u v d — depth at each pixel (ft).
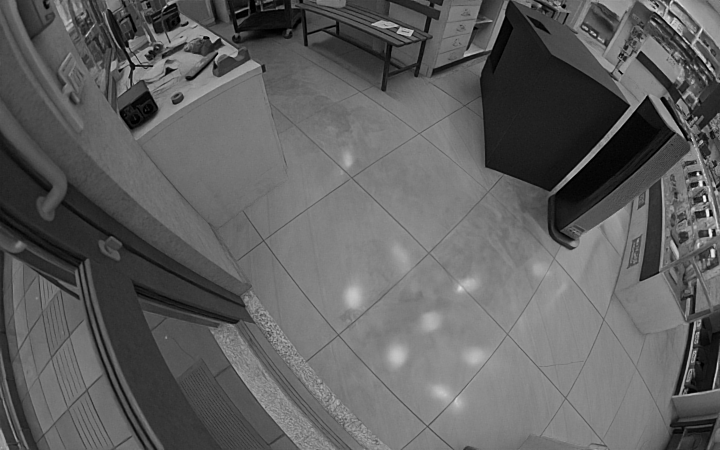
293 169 4.825
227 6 8.316
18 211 0.400
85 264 0.833
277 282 3.869
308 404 2.647
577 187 3.897
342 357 3.434
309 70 6.425
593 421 2.730
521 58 3.678
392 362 3.430
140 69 2.831
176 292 1.757
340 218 4.414
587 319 3.708
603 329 3.591
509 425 2.933
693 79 5.768
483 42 7.029
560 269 4.170
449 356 3.482
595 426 2.668
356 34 7.260
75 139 0.782
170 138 2.414
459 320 3.733
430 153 5.187
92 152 0.958
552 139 3.850
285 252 4.091
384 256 4.154
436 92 6.227
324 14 5.438
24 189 0.461
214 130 2.832
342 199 4.582
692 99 6.739
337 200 4.567
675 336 3.262
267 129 3.489
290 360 3.352
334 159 4.974
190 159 2.847
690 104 7.063
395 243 4.263
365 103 5.806
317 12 5.547
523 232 4.486
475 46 7.285
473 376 3.338
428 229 4.405
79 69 0.870
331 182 4.729
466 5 4.712
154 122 2.179
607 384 3.049
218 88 2.448
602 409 2.815
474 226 4.480
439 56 5.861
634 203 5.106
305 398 2.750
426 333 3.635
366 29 4.963
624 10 11.217
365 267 4.057
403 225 4.414
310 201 4.531
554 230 4.392
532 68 3.218
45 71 0.434
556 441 2.219
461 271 4.092
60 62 0.642
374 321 3.691
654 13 5.739
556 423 2.848
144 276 1.391
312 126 5.368
